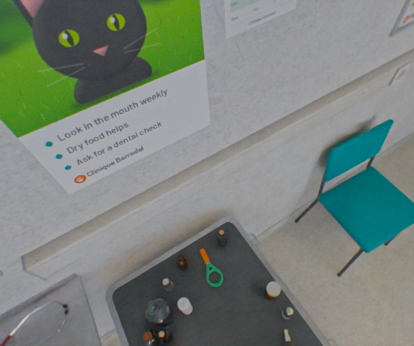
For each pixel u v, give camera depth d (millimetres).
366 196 1544
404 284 1684
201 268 1019
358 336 1542
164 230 1066
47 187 618
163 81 587
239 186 1159
